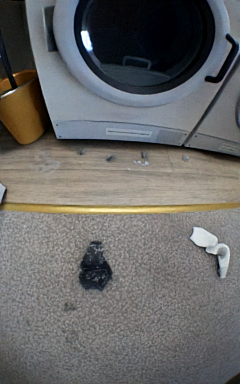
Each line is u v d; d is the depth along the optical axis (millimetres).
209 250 393
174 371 187
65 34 182
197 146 604
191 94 363
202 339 251
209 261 391
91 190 471
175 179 534
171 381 158
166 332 274
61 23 157
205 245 395
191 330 273
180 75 296
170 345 249
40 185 457
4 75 474
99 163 528
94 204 449
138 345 251
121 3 276
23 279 310
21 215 399
